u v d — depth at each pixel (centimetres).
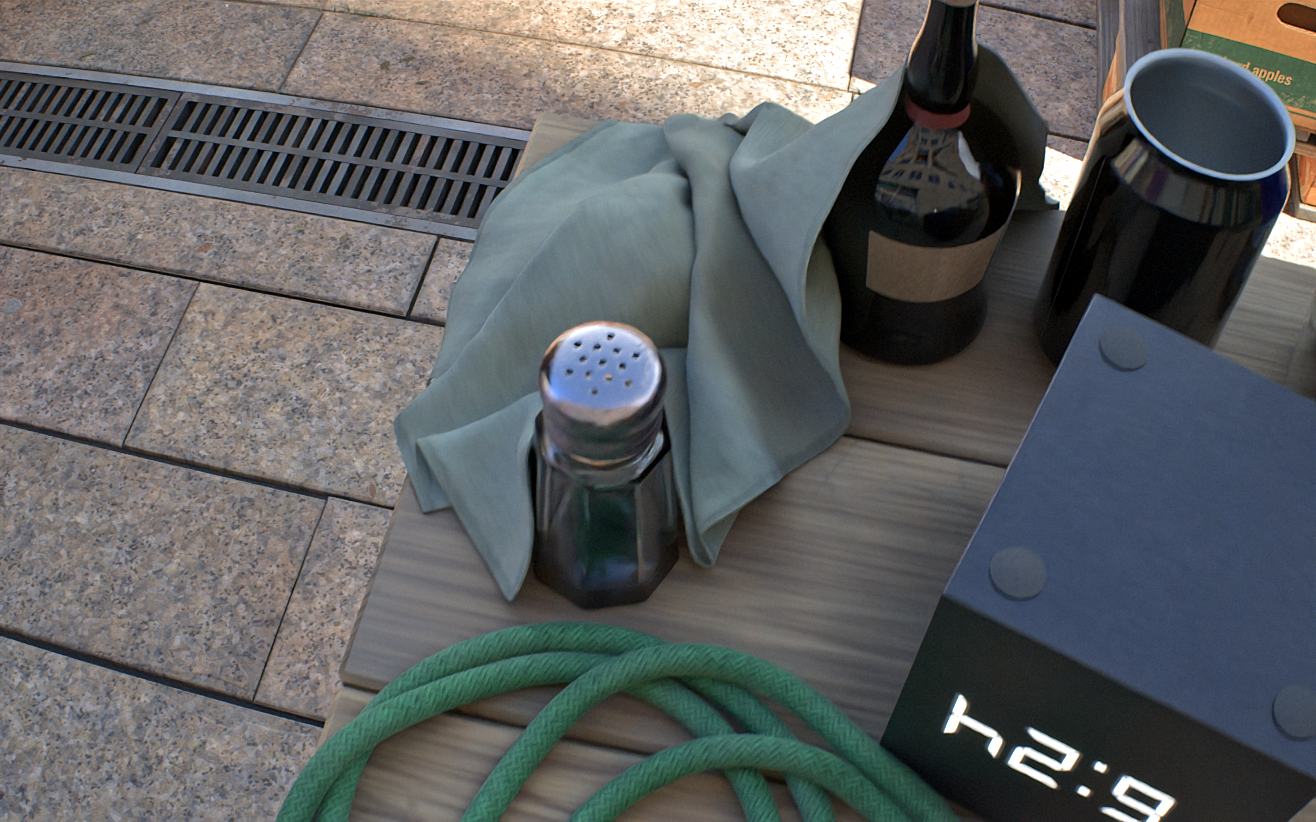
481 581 45.7
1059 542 35.0
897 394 50.4
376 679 43.7
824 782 41.0
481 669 43.0
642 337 39.6
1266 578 34.6
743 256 49.2
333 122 162.9
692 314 47.8
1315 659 33.3
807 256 45.0
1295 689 32.8
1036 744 37.0
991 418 50.0
